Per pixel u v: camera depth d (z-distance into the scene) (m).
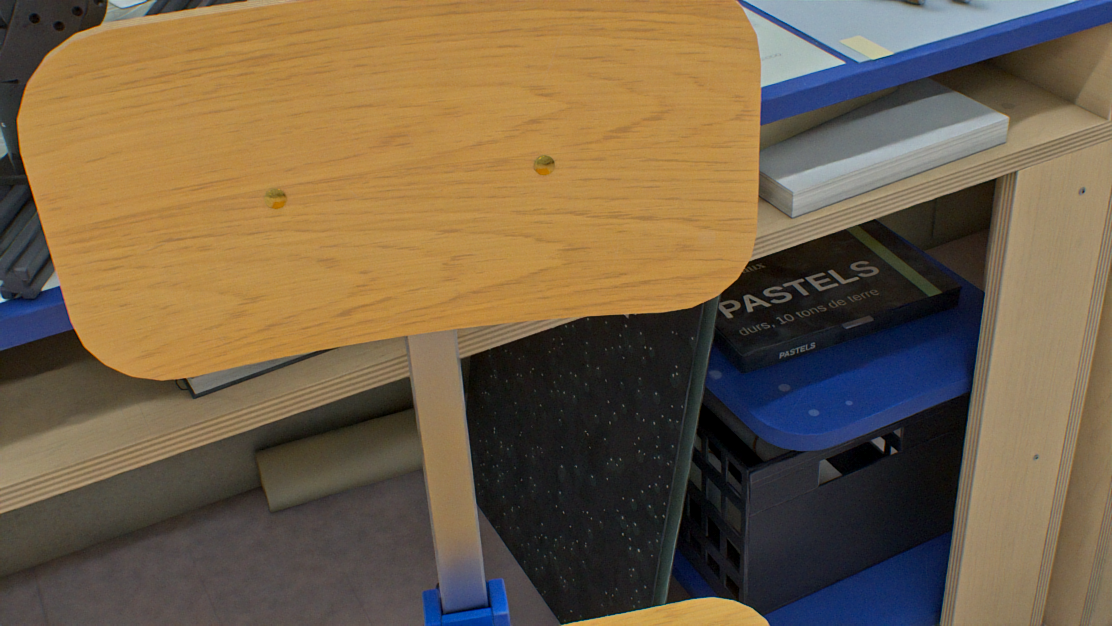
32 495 0.789
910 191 1.018
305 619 1.579
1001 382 1.185
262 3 0.640
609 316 1.343
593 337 1.379
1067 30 1.017
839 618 1.363
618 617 0.853
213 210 0.683
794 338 1.228
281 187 0.687
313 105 0.668
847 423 1.159
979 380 1.186
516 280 0.741
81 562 1.679
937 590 1.388
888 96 1.097
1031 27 0.997
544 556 1.561
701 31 0.666
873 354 1.241
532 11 0.659
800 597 1.384
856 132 1.046
